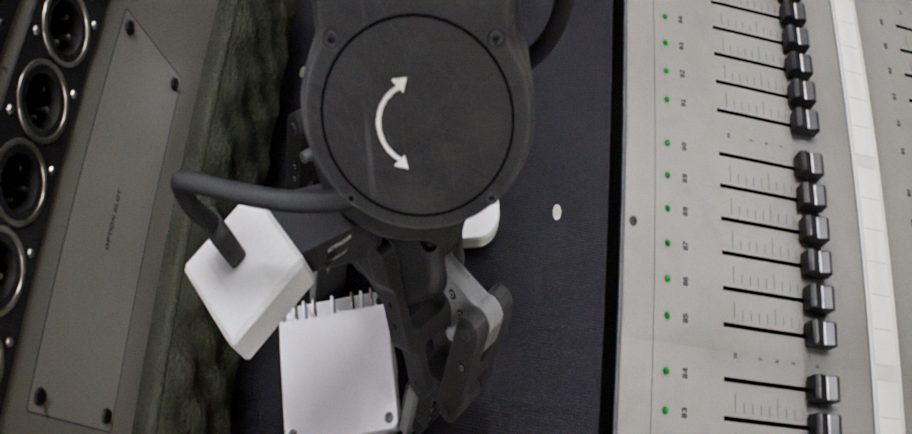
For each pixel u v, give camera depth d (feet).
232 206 0.992
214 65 0.983
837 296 1.219
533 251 1.245
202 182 0.580
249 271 0.695
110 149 0.759
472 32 0.435
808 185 1.255
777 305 1.210
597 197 1.283
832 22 1.453
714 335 1.187
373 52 0.443
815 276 1.216
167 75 0.886
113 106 0.764
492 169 0.503
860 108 1.369
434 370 0.947
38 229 0.629
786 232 1.263
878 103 1.381
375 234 0.842
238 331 0.666
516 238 1.254
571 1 0.545
